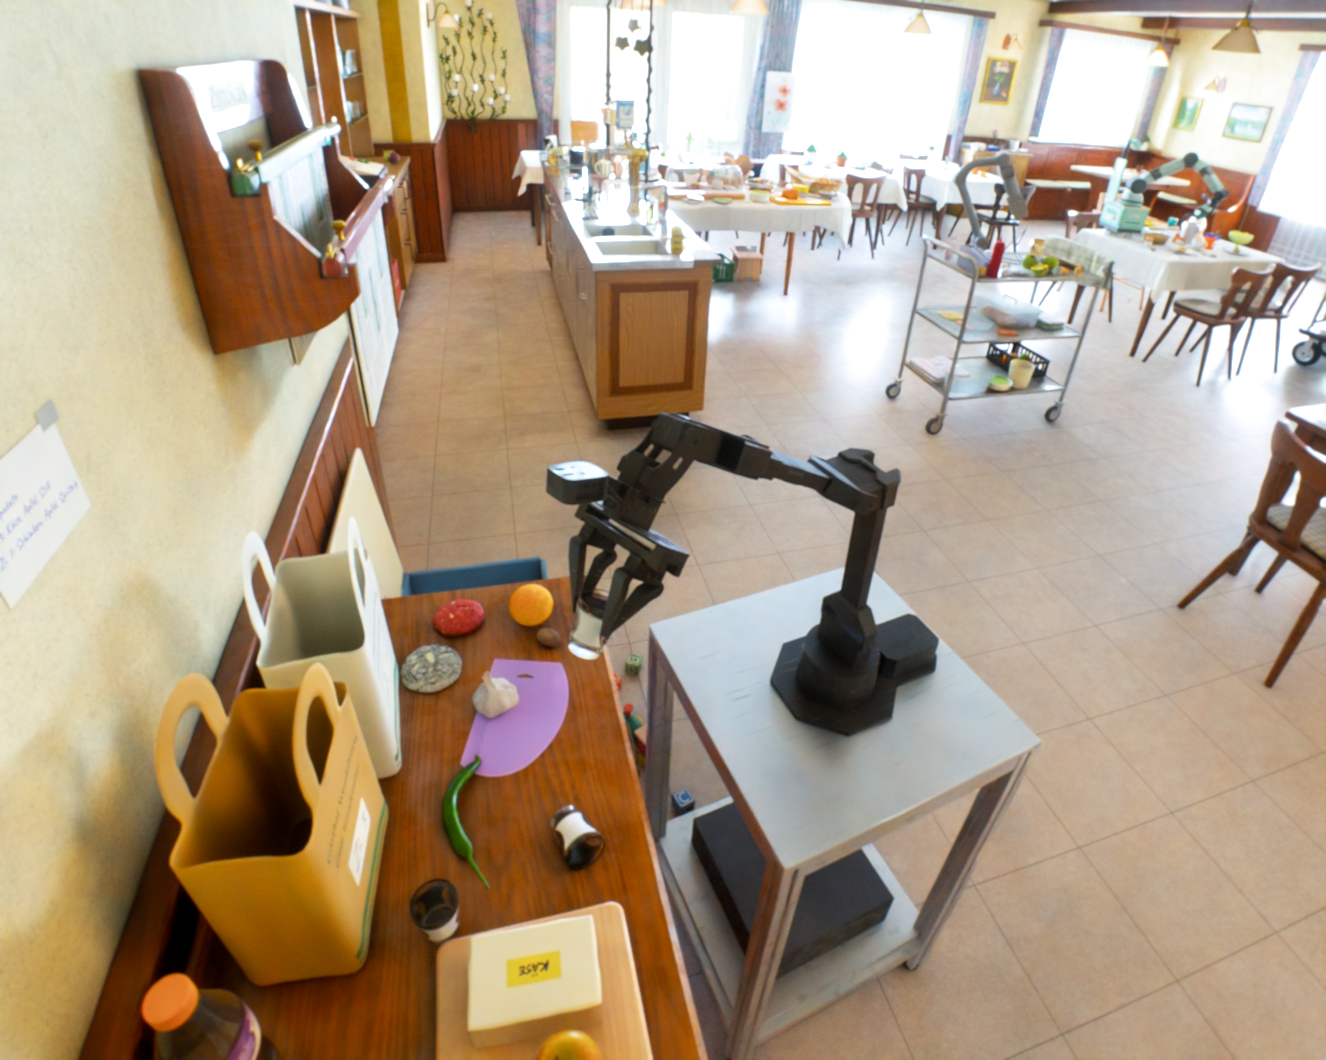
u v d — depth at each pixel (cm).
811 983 129.2
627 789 87.7
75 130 65.4
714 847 143.4
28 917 48.8
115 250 72.1
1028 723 204.4
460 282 541.2
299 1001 64.0
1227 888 160.6
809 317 512.7
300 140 113.9
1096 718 206.6
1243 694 216.2
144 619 71.7
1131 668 225.2
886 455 342.3
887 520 294.3
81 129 66.5
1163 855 168.2
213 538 91.7
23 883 48.8
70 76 64.8
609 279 304.8
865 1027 134.2
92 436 65.5
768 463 74.5
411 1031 62.8
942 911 129.4
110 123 72.2
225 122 102.2
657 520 285.7
